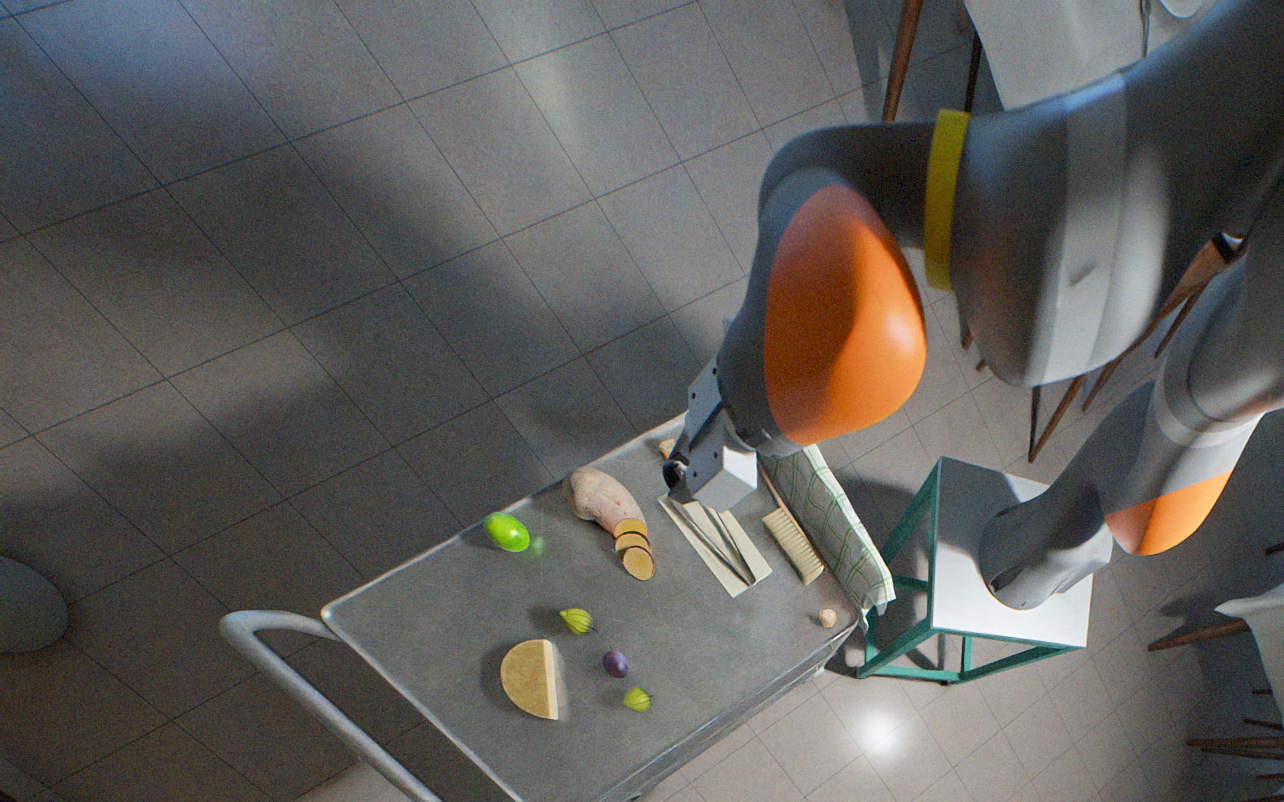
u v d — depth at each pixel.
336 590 1.229
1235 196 0.282
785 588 0.828
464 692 0.696
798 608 0.841
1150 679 2.242
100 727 1.127
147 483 1.091
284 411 1.147
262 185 1.079
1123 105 0.243
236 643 0.532
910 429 1.669
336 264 1.138
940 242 0.312
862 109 1.462
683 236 1.360
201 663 1.167
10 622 1.002
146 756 1.160
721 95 1.338
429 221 1.180
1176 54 0.238
